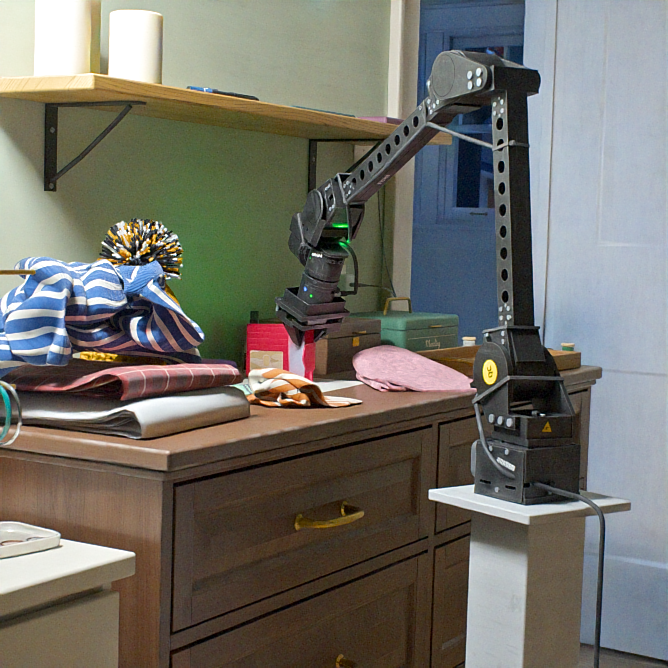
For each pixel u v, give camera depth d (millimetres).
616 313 3659
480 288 6437
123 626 1570
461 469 2191
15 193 1985
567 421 1682
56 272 1641
